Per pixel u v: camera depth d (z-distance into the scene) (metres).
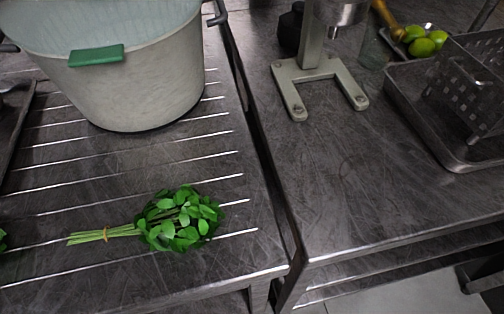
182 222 0.343
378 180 0.424
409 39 0.623
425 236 0.387
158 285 0.338
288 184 0.421
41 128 0.495
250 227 0.381
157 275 0.345
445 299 1.075
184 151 0.461
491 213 0.391
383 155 0.453
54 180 0.429
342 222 0.384
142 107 0.430
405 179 0.425
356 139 0.473
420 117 0.450
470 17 0.711
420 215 0.389
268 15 0.726
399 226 0.380
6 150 0.463
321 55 0.594
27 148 0.468
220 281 0.340
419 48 0.589
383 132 0.482
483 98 0.411
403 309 1.056
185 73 0.439
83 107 0.435
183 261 0.355
